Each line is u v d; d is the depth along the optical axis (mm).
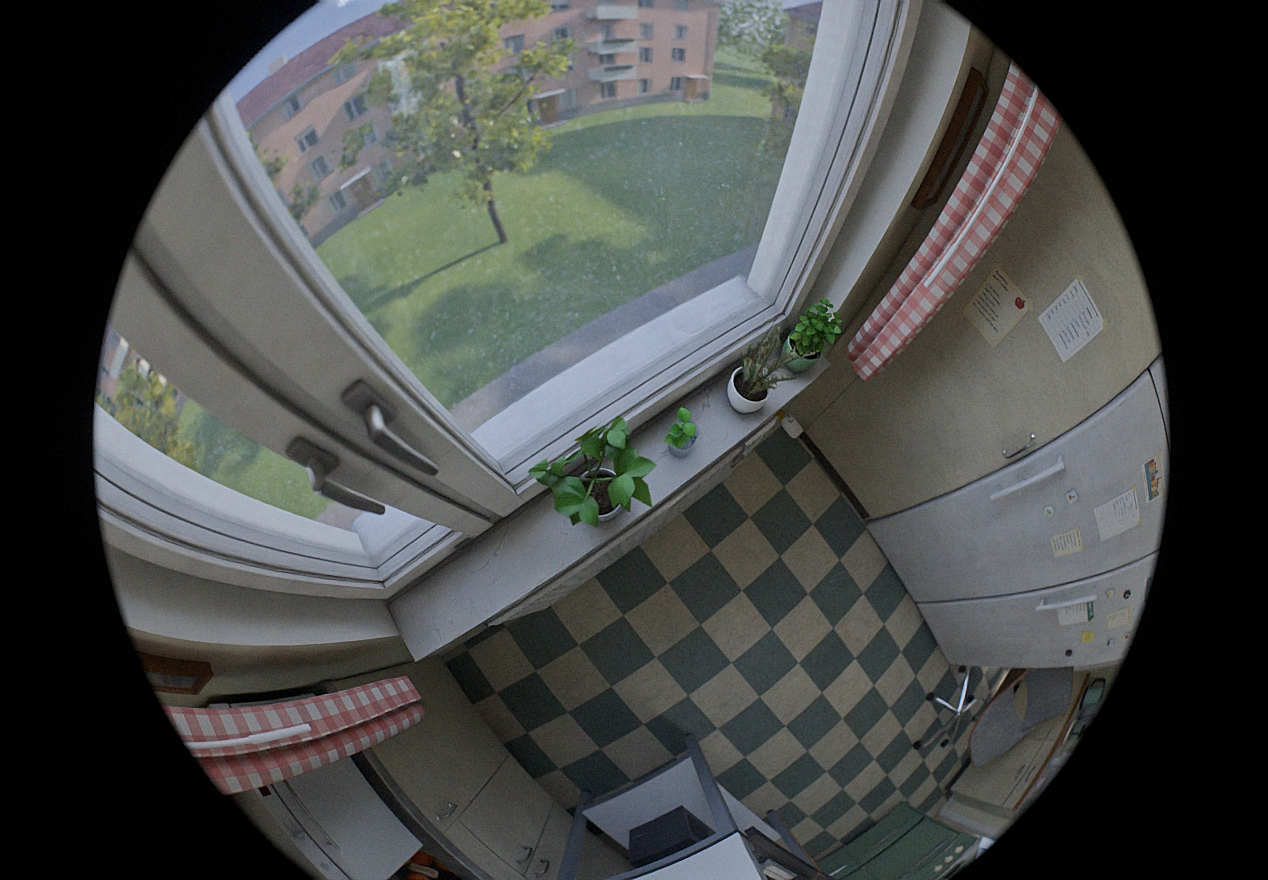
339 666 561
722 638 1435
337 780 334
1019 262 388
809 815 968
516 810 785
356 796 339
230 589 244
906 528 1276
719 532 1619
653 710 1308
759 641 1422
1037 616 571
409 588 727
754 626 1450
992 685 1084
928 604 1287
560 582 886
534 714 1288
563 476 567
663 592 1520
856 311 1005
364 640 533
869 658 1339
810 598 1487
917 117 278
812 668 1351
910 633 1362
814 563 1550
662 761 1198
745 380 779
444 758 769
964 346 699
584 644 1429
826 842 831
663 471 820
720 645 1422
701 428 859
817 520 1629
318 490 248
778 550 1581
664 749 1225
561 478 569
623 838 847
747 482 1707
